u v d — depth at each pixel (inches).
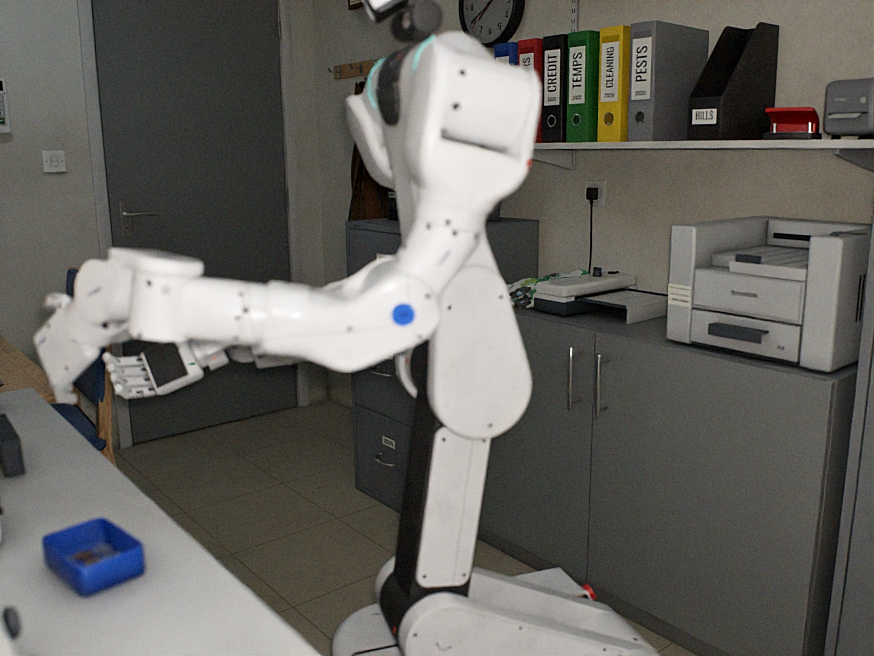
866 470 62.82
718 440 71.46
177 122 134.44
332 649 57.49
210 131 138.37
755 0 81.32
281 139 147.18
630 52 80.66
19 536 41.95
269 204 147.80
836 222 75.81
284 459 131.87
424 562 49.67
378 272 38.85
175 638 33.00
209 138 138.46
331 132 147.67
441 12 43.14
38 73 119.52
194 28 133.58
